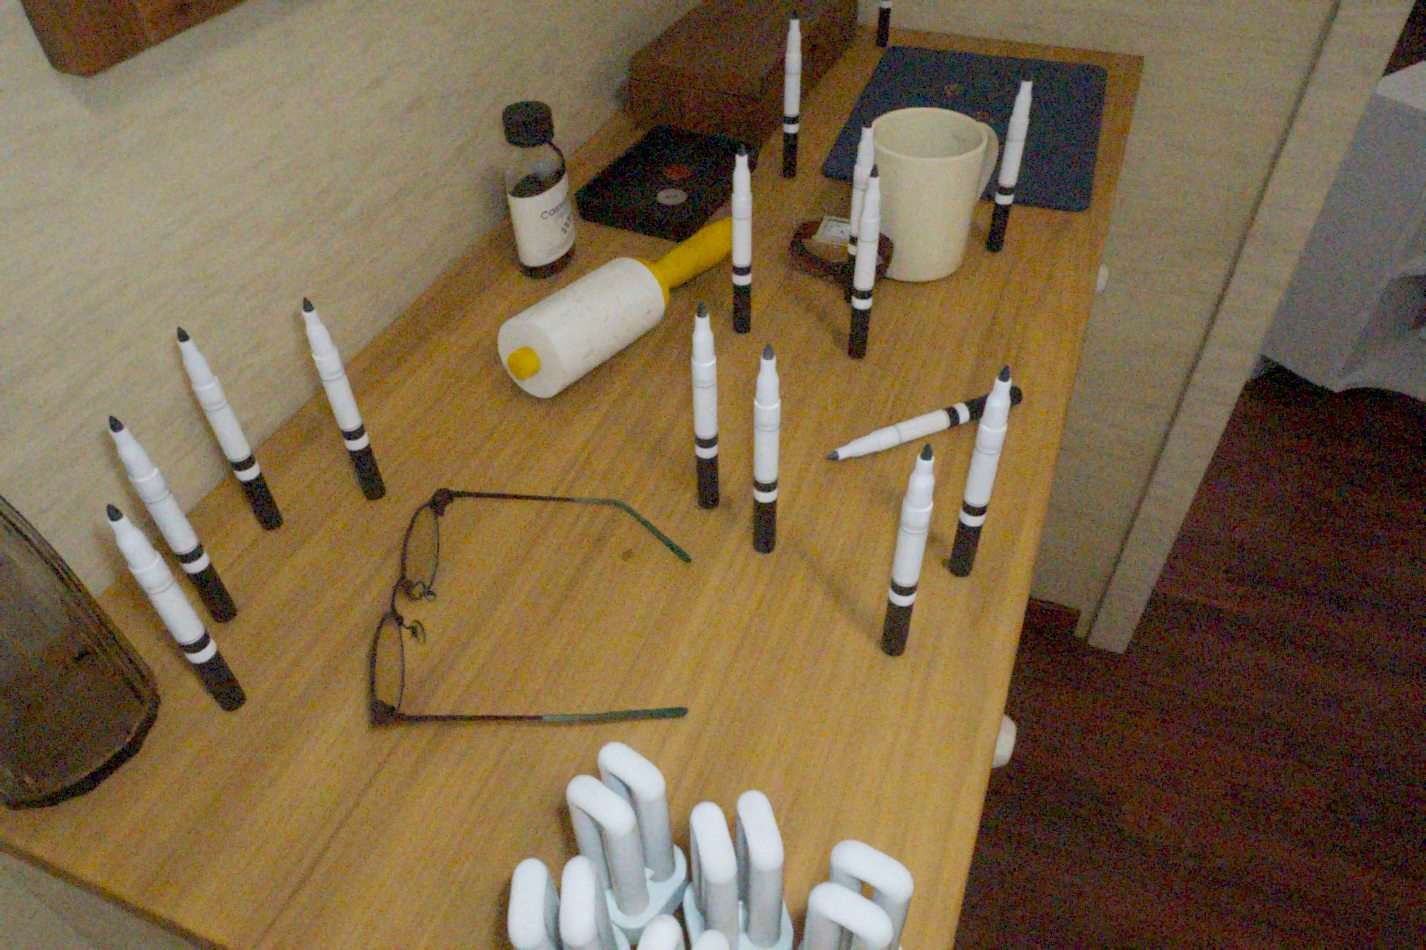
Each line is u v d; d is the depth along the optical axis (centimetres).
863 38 104.1
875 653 47.5
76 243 45.9
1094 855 132.0
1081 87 92.6
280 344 59.7
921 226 66.9
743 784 42.7
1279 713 146.8
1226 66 97.6
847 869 29.6
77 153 44.9
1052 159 82.4
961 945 124.1
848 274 67.3
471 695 46.4
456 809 42.2
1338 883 128.5
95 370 48.5
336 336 64.3
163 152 49.0
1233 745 143.2
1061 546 146.7
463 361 65.1
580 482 56.5
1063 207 77.0
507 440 59.3
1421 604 160.7
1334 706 147.4
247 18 51.8
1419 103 157.8
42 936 53.8
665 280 65.0
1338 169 99.7
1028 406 60.4
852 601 49.8
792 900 39.1
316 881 40.1
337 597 50.8
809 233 68.6
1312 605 161.1
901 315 67.6
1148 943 123.7
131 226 48.4
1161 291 115.2
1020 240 74.2
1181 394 122.9
